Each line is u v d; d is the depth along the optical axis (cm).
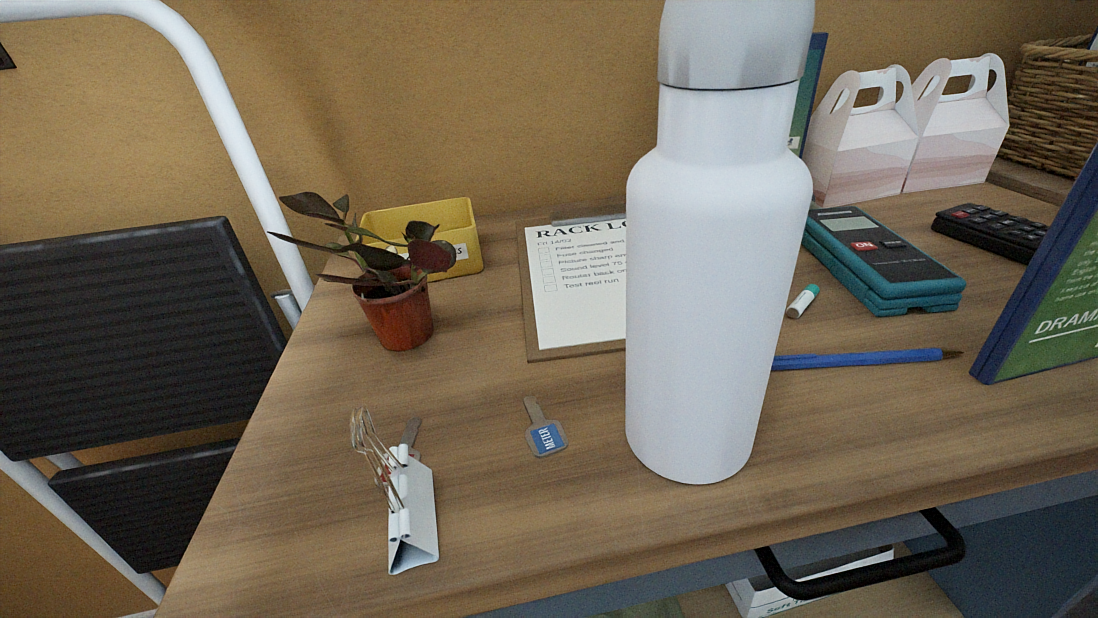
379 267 33.1
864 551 69.9
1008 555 57.3
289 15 44.7
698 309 18.8
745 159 16.5
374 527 24.7
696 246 17.4
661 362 21.3
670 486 25.3
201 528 25.4
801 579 63.7
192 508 61.7
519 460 27.5
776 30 14.2
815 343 34.0
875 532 33.4
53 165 47.9
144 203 51.3
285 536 24.6
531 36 49.3
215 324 48.8
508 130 54.1
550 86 52.3
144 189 50.6
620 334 35.8
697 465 24.2
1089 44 52.0
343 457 28.7
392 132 51.9
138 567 65.6
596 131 55.9
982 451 25.7
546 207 59.0
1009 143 59.0
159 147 48.7
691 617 67.3
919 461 25.5
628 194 19.4
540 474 26.6
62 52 43.2
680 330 19.8
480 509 25.1
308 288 50.6
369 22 46.2
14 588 80.2
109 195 50.3
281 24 45.0
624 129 56.4
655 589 32.0
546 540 23.4
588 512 24.5
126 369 49.4
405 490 22.7
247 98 47.8
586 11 49.0
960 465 25.1
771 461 26.2
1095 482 35.5
